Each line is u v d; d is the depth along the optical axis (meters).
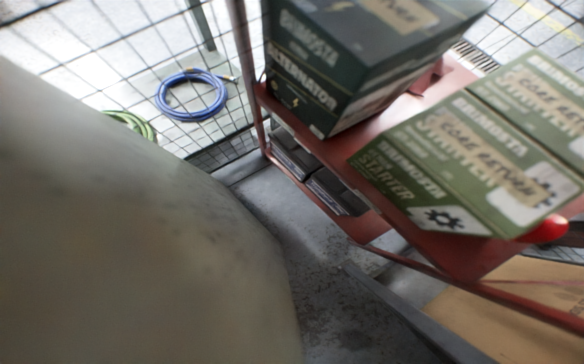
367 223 0.775
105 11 1.092
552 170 0.236
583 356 0.344
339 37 0.201
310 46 0.232
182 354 0.093
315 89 0.285
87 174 0.144
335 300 0.816
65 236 0.092
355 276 0.704
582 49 1.038
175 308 0.111
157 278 0.118
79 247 0.094
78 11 1.092
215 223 0.306
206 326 0.119
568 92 0.255
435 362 0.773
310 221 0.876
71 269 0.083
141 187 0.198
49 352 0.059
